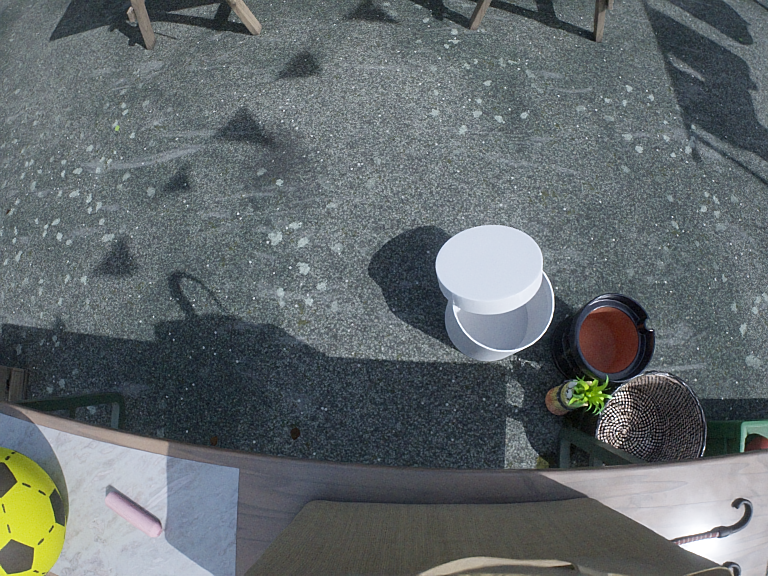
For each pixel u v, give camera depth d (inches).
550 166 43.55
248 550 18.74
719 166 42.55
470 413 37.54
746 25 49.06
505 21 49.61
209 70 50.31
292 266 42.27
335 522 16.49
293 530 14.79
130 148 47.92
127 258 43.82
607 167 43.18
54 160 48.78
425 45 48.97
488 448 36.58
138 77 51.30
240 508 19.35
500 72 47.25
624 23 49.05
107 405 39.52
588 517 15.55
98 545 18.88
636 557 11.12
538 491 18.77
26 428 20.87
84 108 50.82
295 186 44.64
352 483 19.46
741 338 37.18
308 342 40.17
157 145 47.63
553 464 35.74
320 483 19.54
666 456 33.37
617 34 48.48
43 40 57.20
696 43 47.90
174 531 19.08
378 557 13.39
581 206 42.14
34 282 44.01
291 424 38.21
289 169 45.25
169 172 46.39
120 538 19.00
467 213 42.63
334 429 37.88
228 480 19.74
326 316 40.73
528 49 48.11
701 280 39.18
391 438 37.38
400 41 49.38
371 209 43.37
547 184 43.00
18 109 52.77
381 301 40.79
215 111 48.27
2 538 13.28
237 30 52.04
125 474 19.98
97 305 42.58
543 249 41.17
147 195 45.79
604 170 43.10
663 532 17.54
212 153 46.60
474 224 42.28
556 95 46.01
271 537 18.89
